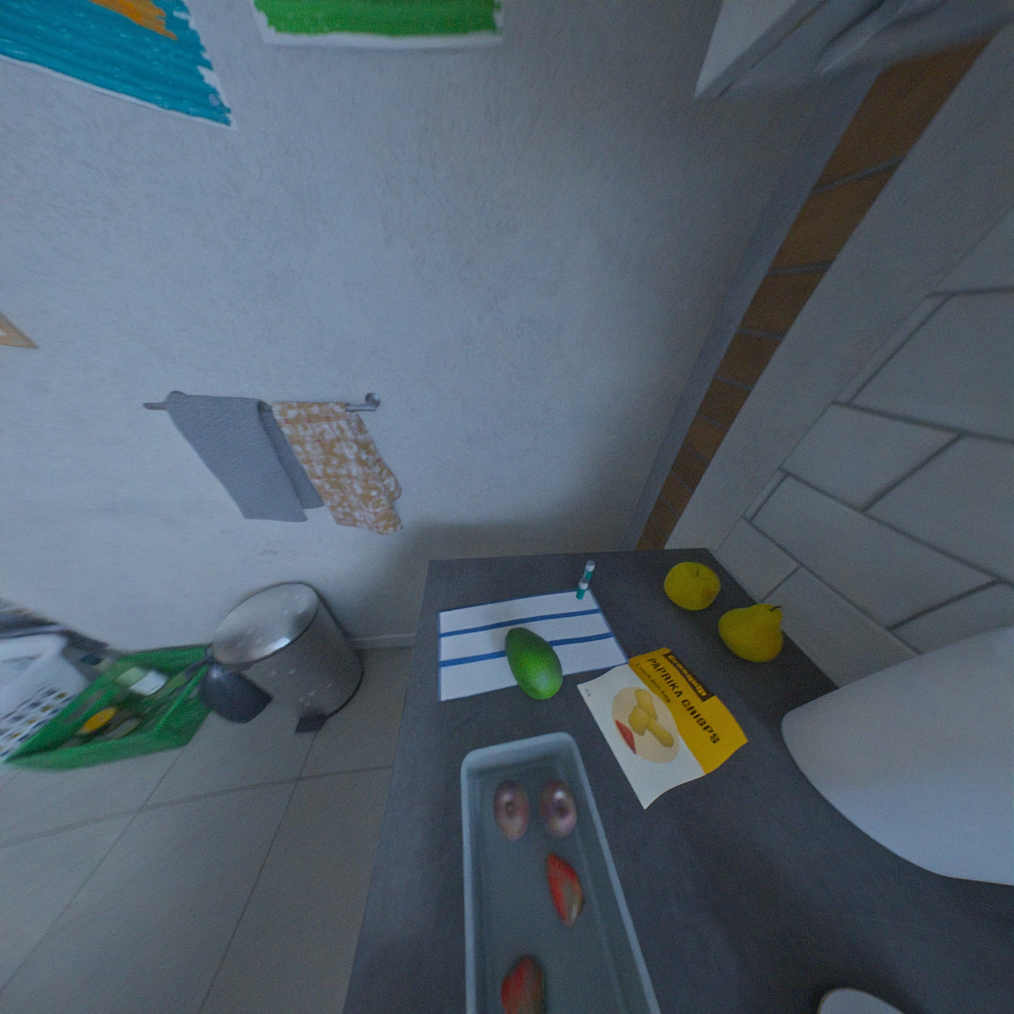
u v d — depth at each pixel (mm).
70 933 887
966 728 247
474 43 411
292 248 509
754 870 301
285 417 612
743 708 397
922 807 279
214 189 474
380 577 1072
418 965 263
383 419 696
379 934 273
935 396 339
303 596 967
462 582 555
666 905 283
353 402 668
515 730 374
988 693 238
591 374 658
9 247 520
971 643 255
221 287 538
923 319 350
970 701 244
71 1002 825
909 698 272
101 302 554
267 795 1019
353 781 1031
